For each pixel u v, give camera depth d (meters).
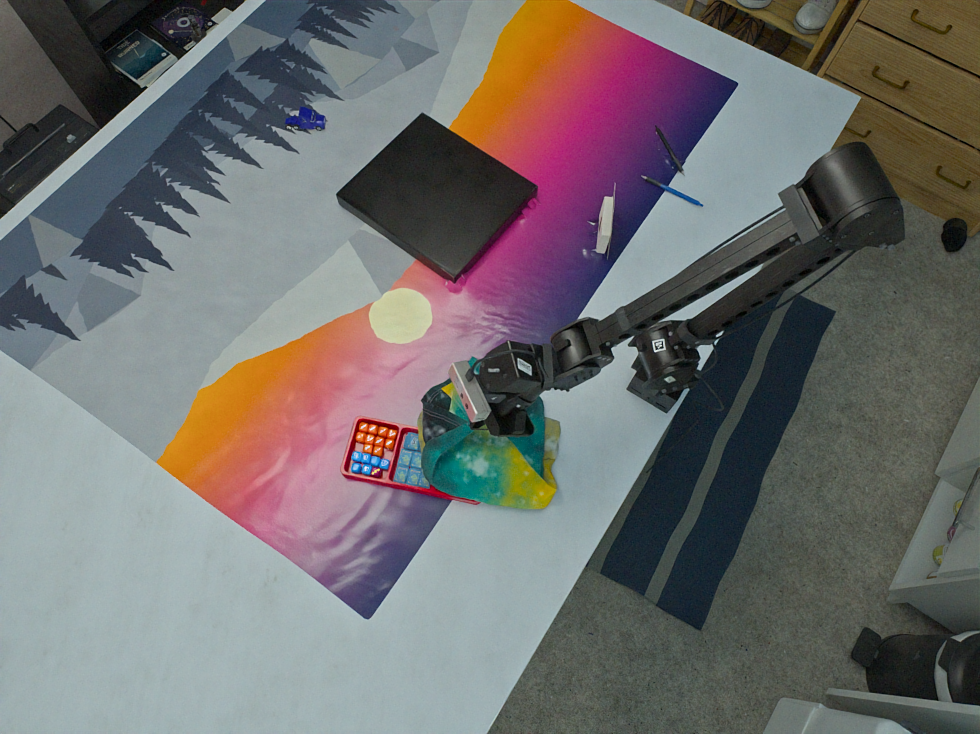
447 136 1.370
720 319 0.962
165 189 1.355
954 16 1.797
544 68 1.490
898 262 2.230
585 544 1.108
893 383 2.069
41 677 1.022
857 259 2.232
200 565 1.086
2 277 1.275
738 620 1.806
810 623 1.806
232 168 1.376
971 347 2.118
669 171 1.389
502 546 1.105
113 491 1.128
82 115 2.122
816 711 1.510
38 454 1.150
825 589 1.839
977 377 2.081
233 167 1.377
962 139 2.035
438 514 1.122
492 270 1.297
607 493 1.140
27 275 1.277
